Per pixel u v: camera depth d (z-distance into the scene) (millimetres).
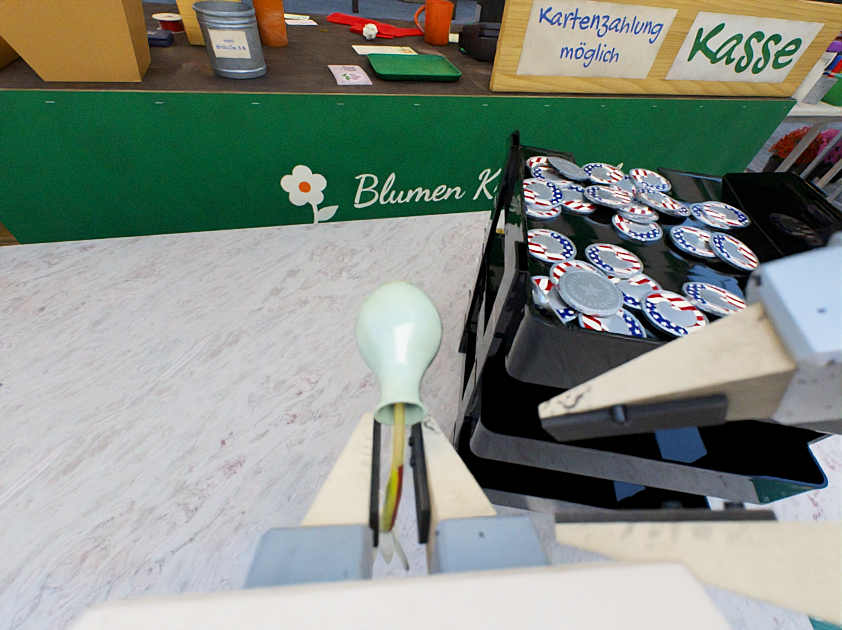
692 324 237
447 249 669
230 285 555
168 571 319
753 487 265
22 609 294
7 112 593
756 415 65
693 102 947
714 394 58
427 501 72
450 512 64
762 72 959
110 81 629
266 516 355
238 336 494
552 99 835
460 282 612
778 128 3817
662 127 979
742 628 333
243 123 698
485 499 67
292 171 791
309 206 863
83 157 668
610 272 264
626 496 395
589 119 899
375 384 465
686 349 59
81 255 566
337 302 554
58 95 595
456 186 936
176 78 671
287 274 583
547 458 275
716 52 881
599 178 367
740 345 54
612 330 228
